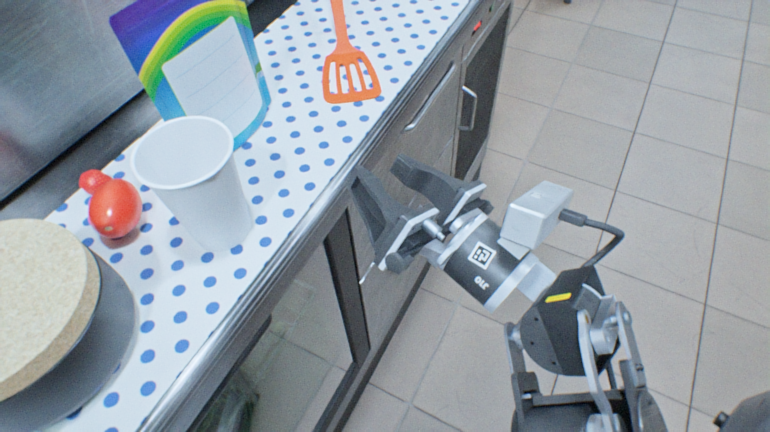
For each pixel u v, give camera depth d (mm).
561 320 343
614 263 1565
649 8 2442
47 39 539
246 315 485
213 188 438
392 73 694
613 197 1727
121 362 448
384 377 1363
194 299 485
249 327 493
